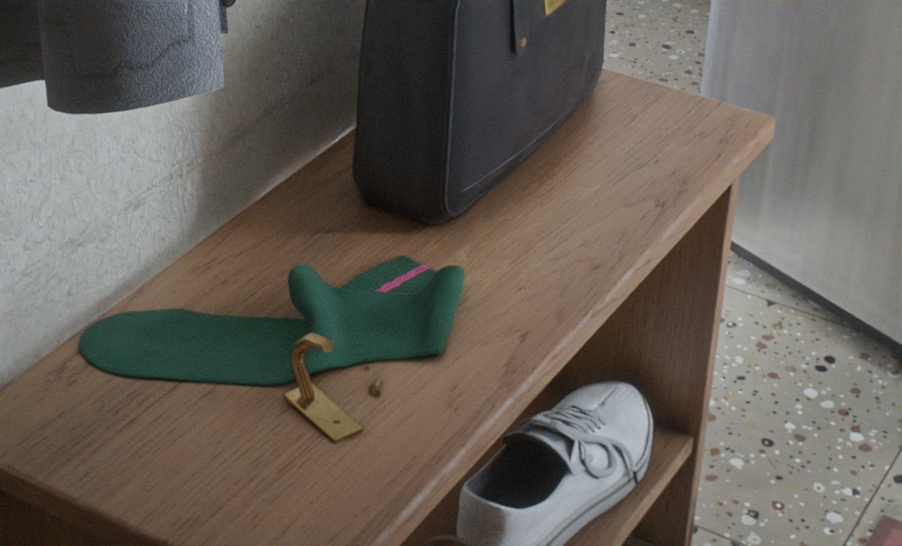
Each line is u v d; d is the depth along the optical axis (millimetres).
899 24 1851
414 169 1363
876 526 1750
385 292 1300
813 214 2010
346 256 1349
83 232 1270
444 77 1328
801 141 1999
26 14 997
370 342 1249
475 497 1456
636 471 1589
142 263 1342
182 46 930
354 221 1393
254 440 1157
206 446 1150
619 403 1622
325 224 1388
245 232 1375
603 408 1611
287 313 1282
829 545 1740
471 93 1345
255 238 1368
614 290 1319
